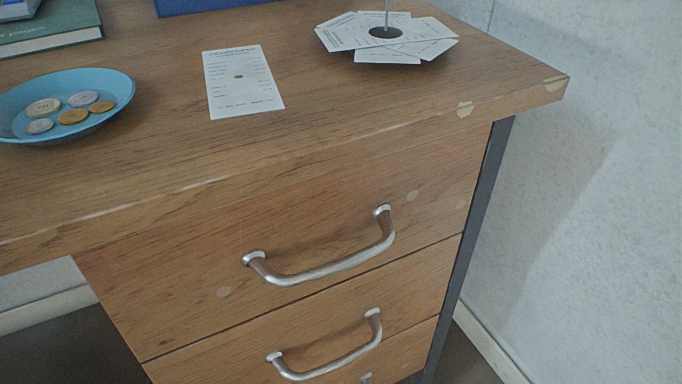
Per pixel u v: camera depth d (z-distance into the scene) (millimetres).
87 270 297
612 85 520
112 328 1018
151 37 446
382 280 492
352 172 362
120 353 970
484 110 353
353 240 420
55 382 915
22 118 321
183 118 325
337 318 497
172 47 426
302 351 507
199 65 394
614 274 599
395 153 372
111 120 321
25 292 965
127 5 526
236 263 363
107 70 357
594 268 628
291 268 402
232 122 321
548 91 378
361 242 428
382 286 500
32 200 255
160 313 357
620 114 522
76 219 244
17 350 969
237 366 462
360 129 314
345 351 559
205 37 445
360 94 353
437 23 437
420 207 439
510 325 858
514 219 757
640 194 529
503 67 393
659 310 550
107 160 286
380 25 432
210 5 502
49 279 975
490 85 366
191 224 316
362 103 342
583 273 650
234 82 368
